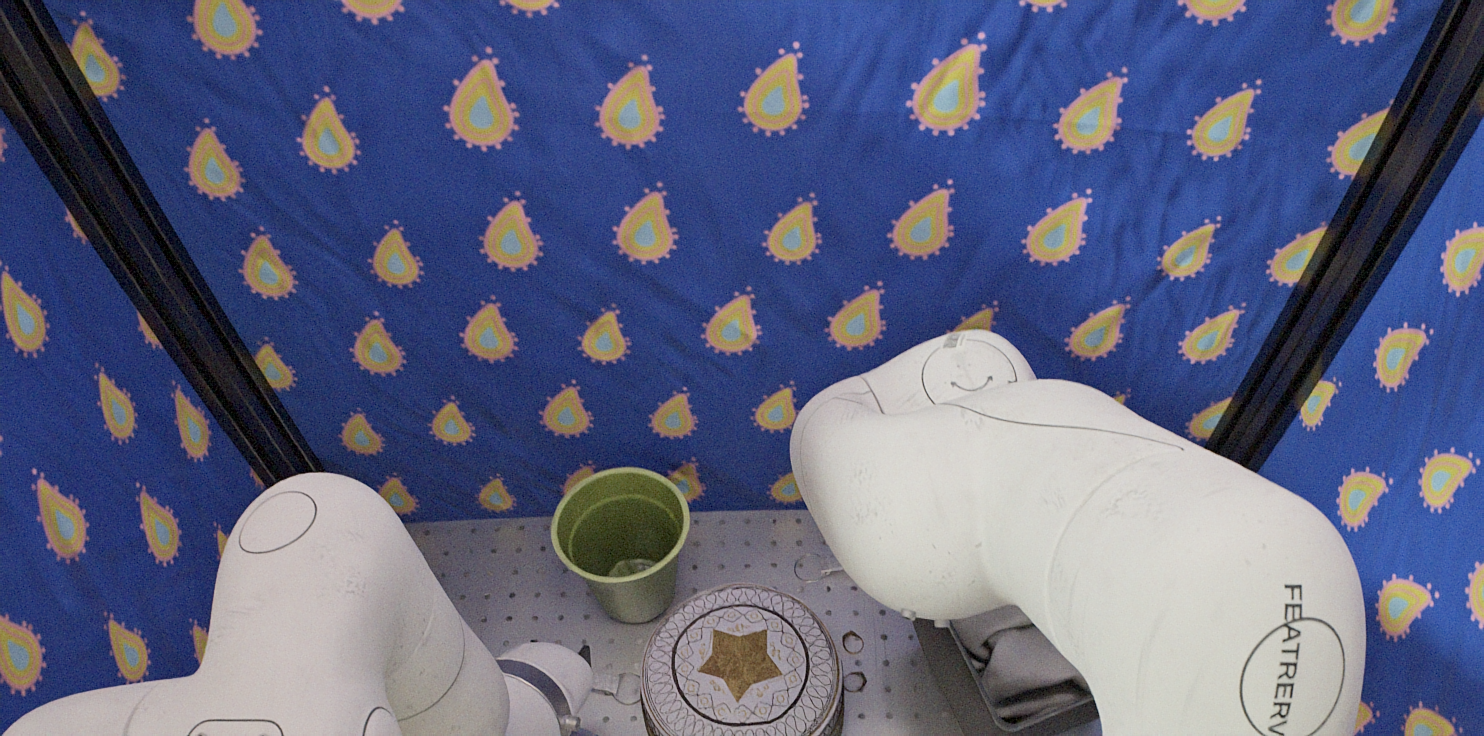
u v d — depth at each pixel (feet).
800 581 2.794
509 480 2.732
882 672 2.669
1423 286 1.618
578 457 2.640
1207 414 2.407
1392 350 1.762
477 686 1.409
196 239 1.805
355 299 2.032
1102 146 1.657
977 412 1.030
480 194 1.784
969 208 1.830
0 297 1.396
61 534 1.654
